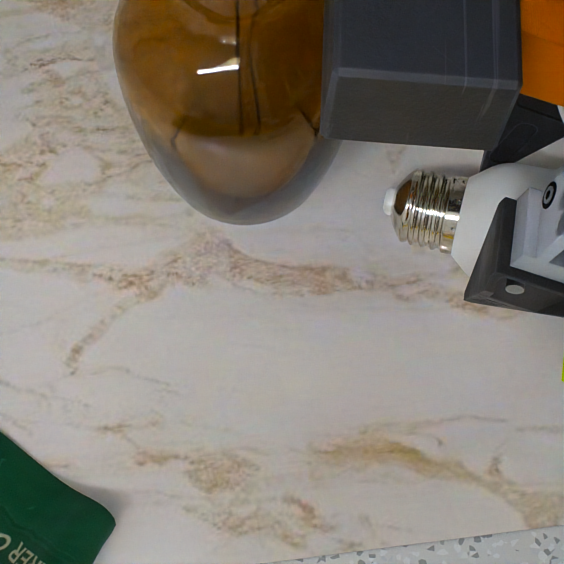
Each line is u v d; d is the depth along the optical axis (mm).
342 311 488
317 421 471
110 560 452
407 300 490
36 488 458
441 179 469
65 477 464
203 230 503
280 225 503
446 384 476
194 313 489
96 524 442
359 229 502
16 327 488
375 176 511
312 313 488
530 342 482
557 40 355
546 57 360
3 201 509
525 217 403
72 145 519
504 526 455
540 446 466
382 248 499
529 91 375
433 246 473
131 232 503
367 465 464
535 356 480
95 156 517
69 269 497
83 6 546
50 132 521
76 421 472
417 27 341
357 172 512
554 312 425
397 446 467
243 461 466
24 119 524
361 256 497
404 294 491
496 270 401
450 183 468
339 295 491
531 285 404
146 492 462
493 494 459
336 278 494
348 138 361
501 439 468
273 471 464
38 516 451
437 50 339
